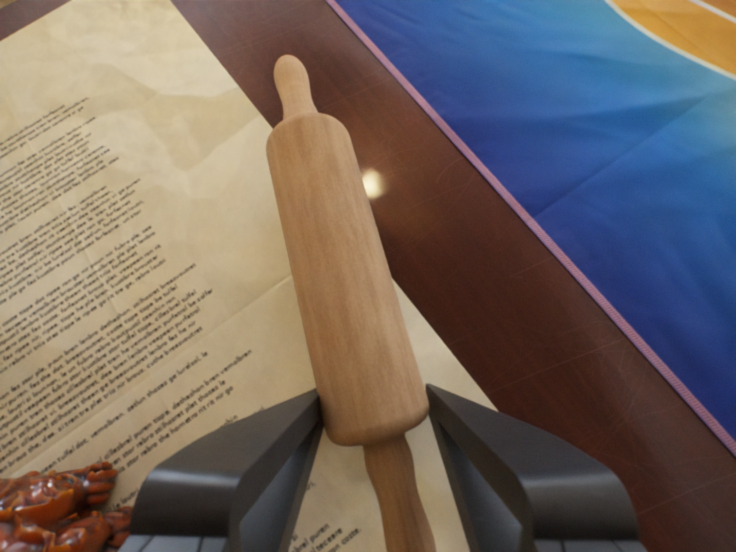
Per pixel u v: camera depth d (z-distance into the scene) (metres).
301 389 0.151
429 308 0.157
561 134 0.174
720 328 0.146
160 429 0.151
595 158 0.170
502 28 0.194
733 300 0.148
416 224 0.168
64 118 0.199
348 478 0.141
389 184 0.175
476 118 0.180
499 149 0.175
